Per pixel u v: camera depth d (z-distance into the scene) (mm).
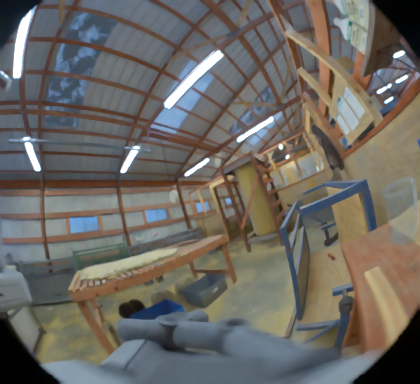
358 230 420
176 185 5608
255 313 950
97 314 827
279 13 425
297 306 492
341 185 641
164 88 2713
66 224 2241
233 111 4507
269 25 1919
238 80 3462
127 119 2827
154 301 1427
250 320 867
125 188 4045
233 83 3481
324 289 612
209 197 7023
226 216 7441
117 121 2036
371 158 547
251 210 3262
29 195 1536
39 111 853
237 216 3294
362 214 350
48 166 2064
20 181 1323
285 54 2955
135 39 1429
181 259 1348
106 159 3296
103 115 2356
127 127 2996
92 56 1225
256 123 3429
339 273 654
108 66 1594
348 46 1412
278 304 945
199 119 4094
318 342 274
